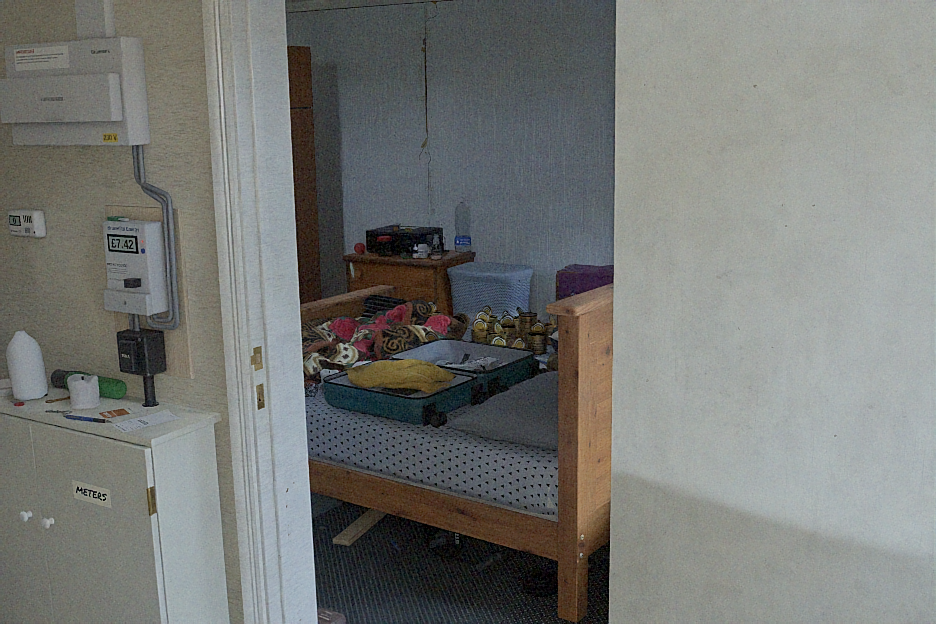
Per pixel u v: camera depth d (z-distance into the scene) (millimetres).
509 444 3351
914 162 1396
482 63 6114
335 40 6620
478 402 3736
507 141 6128
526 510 3249
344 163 6768
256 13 2203
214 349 2367
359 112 6631
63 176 2524
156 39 2278
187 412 2405
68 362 2651
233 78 2185
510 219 6218
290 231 2387
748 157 1563
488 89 6126
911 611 1503
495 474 3297
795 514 1608
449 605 3288
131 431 2271
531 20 5901
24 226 2584
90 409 2440
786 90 1503
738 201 1587
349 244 6873
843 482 1544
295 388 2455
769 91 1521
